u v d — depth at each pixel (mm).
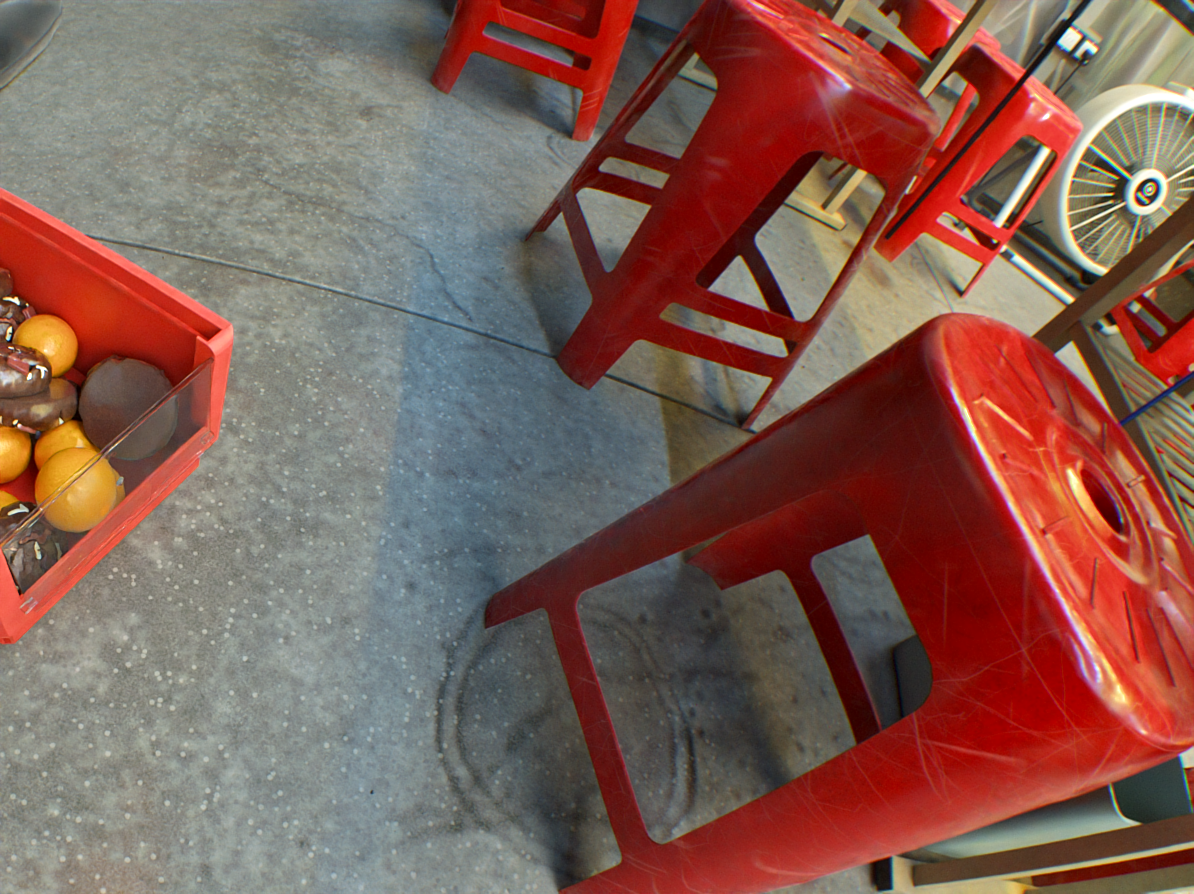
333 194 977
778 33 451
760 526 593
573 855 575
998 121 763
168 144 1024
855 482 288
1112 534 203
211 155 1012
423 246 931
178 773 606
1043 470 221
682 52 639
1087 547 201
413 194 990
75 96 1093
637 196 866
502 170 1044
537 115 1154
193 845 579
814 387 865
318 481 743
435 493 741
